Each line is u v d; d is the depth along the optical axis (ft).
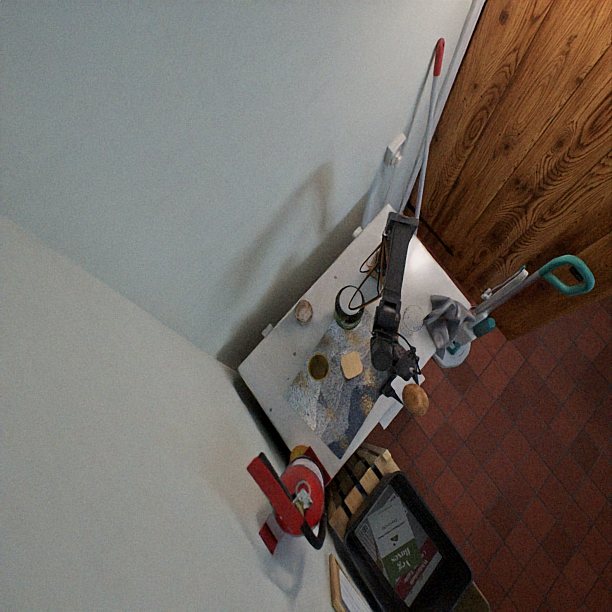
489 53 4.275
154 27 1.558
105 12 1.392
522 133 4.535
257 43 2.028
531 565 6.698
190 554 1.266
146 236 2.341
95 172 1.780
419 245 4.954
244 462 2.776
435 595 4.101
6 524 0.727
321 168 3.627
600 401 7.317
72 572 0.793
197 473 1.782
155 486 1.336
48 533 0.799
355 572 4.357
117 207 2.016
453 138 5.497
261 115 2.440
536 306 6.209
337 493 5.666
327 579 2.861
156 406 1.835
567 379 7.395
